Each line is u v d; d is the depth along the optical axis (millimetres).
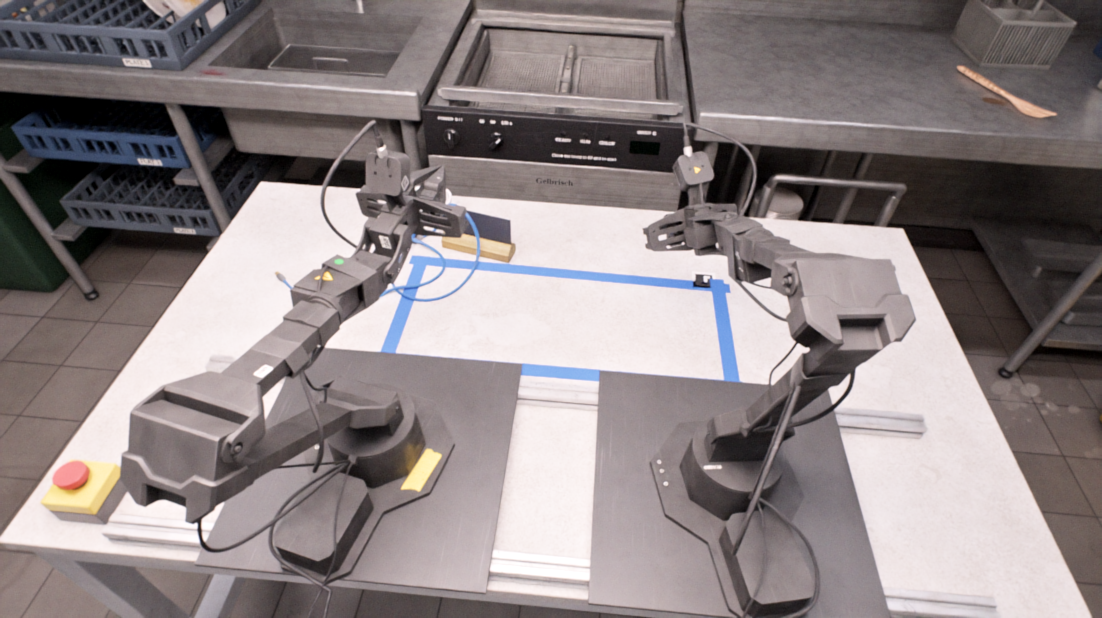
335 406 772
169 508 895
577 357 1113
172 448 522
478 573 806
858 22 1989
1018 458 1906
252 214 1374
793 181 1671
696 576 811
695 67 1727
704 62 1751
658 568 817
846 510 882
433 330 1149
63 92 1616
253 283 1222
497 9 1987
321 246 1305
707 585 804
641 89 1886
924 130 1482
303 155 1810
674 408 997
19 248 2129
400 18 1931
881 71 1742
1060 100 1648
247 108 1603
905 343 1159
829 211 2477
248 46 1836
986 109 1601
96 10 1853
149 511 891
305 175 2580
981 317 2329
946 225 2475
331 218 1372
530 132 1566
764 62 1761
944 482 958
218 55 1698
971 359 2182
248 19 1872
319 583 773
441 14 1940
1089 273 1794
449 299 1206
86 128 1999
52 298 2265
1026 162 1516
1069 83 1721
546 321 1172
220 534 833
